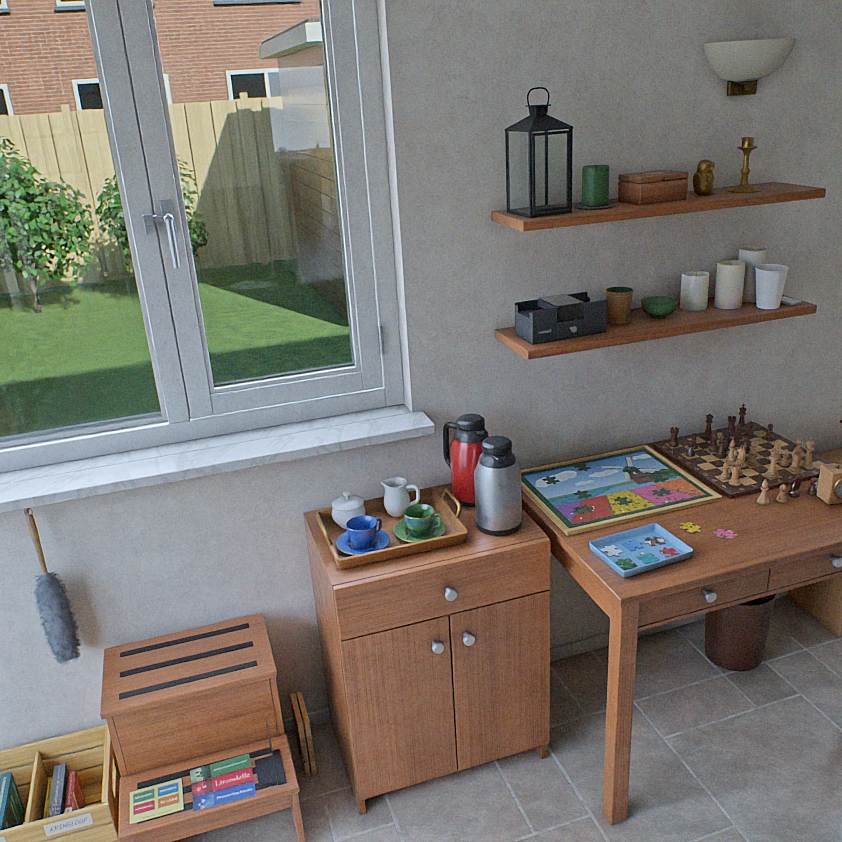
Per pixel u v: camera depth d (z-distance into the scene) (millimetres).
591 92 2095
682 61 2143
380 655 2002
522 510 2189
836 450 2774
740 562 1899
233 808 1951
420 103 1970
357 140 2022
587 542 2020
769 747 2324
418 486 2341
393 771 2148
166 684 2017
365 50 1954
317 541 2099
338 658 2035
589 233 2233
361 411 2279
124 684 2028
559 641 2721
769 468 2252
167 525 2143
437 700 2110
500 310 2229
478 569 2004
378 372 2256
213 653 2121
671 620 1937
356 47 1954
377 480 2293
